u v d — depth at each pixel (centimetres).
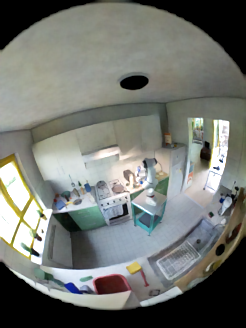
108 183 208.0
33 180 123.0
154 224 145.9
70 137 139.6
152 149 185.7
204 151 313.2
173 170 181.6
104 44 20.4
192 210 152.6
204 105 101.0
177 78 54.2
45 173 141.6
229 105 48.6
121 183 198.8
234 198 43.5
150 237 135.6
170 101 177.6
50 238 94.1
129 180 193.8
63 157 144.5
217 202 70.8
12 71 10.4
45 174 142.0
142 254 103.9
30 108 58.8
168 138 202.9
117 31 12.6
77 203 156.3
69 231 162.5
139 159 220.8
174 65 34.4
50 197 160.4
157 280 22.2
